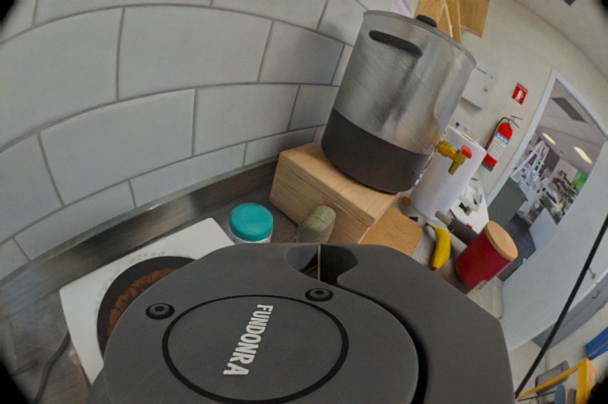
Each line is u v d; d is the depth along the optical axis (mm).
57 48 64
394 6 415
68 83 95
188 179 303
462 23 1013
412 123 268
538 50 790
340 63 421
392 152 297
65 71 86
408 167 312
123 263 170
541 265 1141
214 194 348
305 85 388
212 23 186
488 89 1203
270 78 313
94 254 192
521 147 1232
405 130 275
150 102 190
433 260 385
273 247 75
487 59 1176
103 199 193
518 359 905
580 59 465
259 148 397
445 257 383
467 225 455
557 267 897
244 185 400
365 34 255
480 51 1185
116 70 136
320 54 359
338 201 322
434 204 521
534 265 1253
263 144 399
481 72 1185
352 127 309
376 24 232
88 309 114
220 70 240
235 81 269
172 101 213
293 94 378
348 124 314
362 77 275
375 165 314
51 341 81
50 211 125
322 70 394
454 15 690
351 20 351
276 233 370
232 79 263
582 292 475
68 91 100
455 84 232
